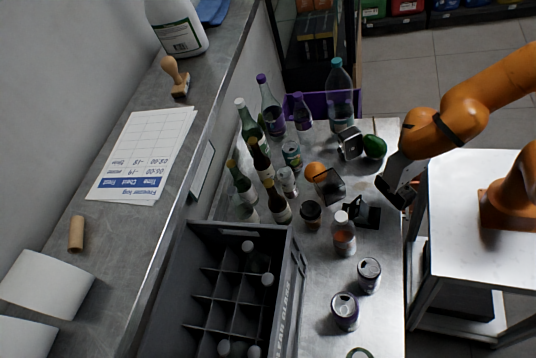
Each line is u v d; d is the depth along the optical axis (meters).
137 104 0.678
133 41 0.721
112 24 0.662
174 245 0.894
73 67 0.580
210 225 0.820
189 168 0.533
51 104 0.542
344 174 1.100
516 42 2.341
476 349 1.419
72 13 0.575
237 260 0.990
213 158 1.098
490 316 1.266
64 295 0.385
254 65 1.444
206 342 0.805
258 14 1.474
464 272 0.849
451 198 0.969
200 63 0.701
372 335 0.811
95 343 0.403
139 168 0.560
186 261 0.841
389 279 0.874
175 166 0.541
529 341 1.385
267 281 0.714
